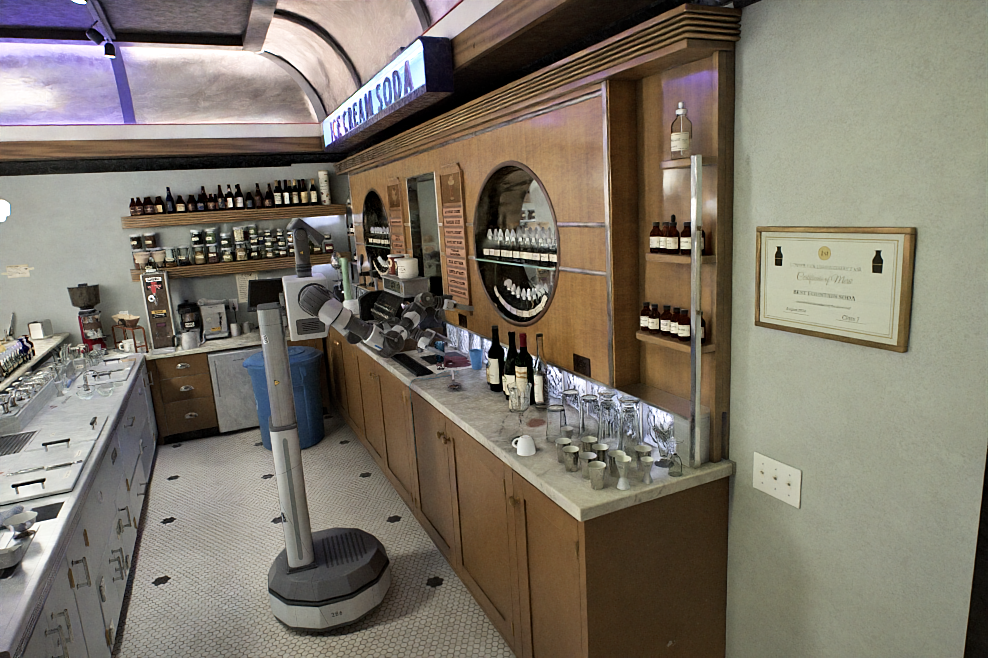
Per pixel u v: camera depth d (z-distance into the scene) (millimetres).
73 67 4517
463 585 2954
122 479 3244
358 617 2685
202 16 4002
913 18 1262
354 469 4380
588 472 1829
